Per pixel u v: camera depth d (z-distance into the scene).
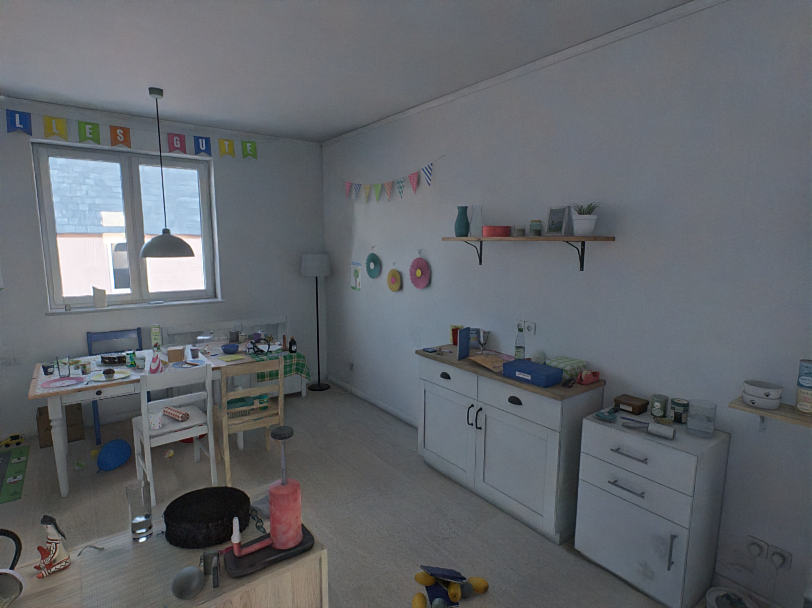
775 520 1.996
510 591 2.178
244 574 1.110
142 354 3.706
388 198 4.109
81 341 3.969
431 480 3.188
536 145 2.825
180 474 3.254
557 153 2.711
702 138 2.097
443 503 2.908
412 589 2.188
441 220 3.596
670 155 2.212
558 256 2.766
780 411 1.844
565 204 2.697
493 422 2.753
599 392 2.567
